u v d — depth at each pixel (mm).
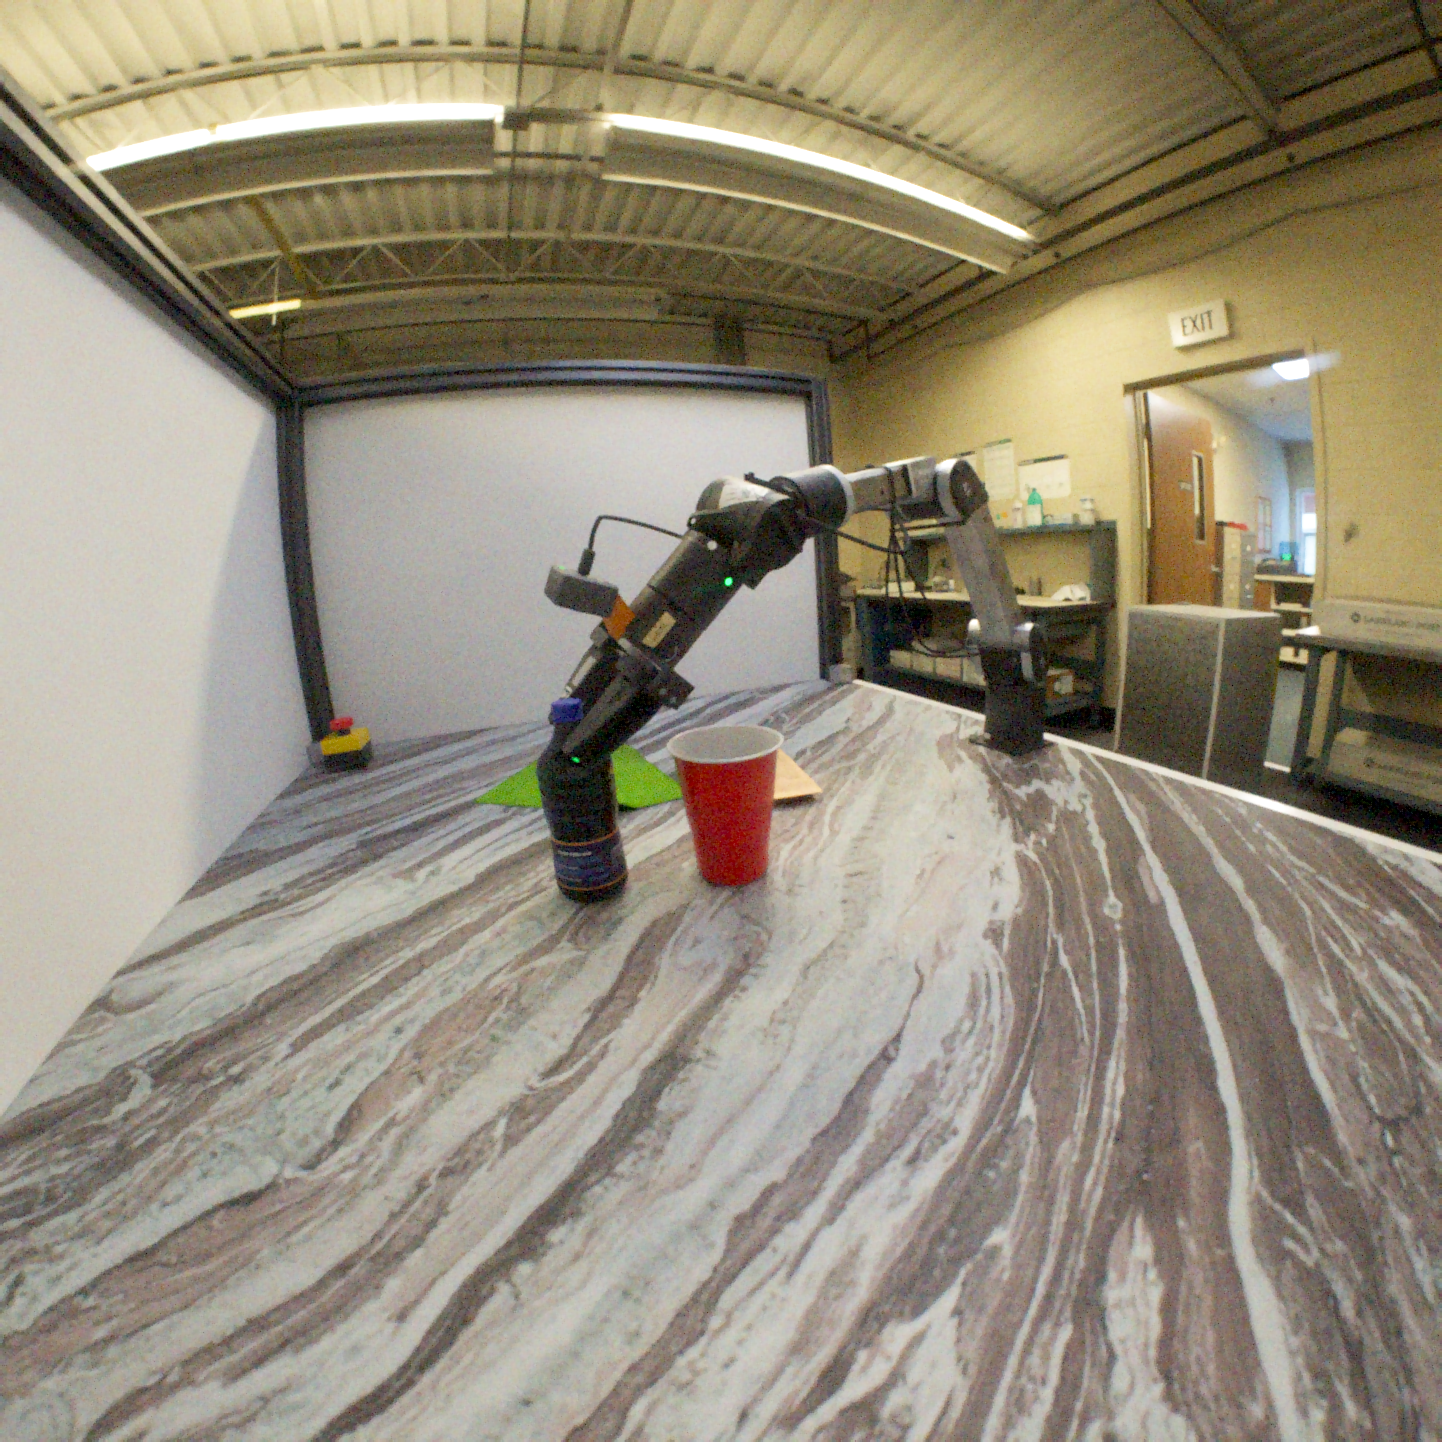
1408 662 1425
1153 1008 249
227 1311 99
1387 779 1303
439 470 894
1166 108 1450
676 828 565
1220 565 3159
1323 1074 163
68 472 275
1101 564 2821
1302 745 1510
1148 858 403
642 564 1068
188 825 437
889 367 4454
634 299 3102
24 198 151
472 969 346
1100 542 2790
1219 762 1590
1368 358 1313
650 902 432
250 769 604
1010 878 414
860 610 4619
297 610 808
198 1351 79
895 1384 103
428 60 1306
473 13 1155
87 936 256
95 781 304
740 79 1733
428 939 377
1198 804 478
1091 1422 73
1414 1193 86
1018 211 2610
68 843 260
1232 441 4207
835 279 3800
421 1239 155
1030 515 3146
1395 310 1130
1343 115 821
